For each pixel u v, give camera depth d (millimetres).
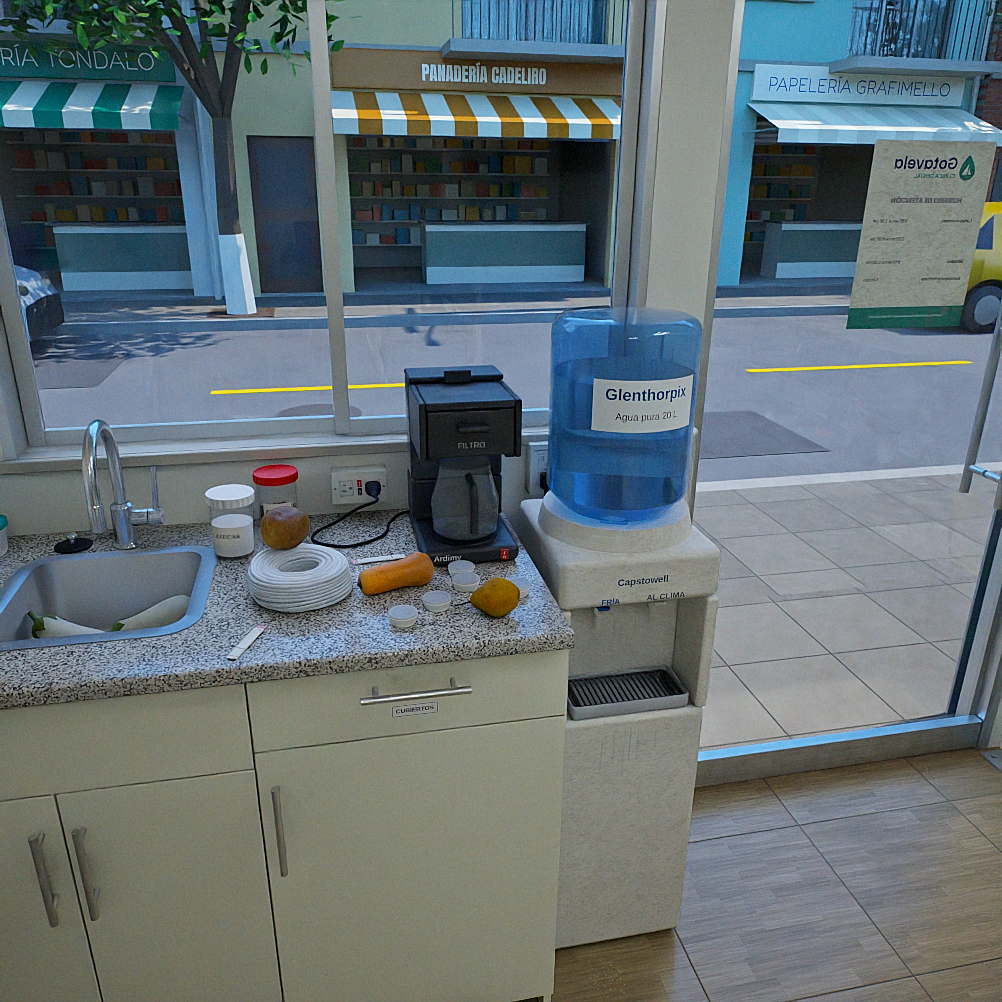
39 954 1332
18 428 1622
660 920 1813
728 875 2001
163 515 1604
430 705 1317
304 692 1262
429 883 1449
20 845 1254
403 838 1402
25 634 1422
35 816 1242
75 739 1211
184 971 1406
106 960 1364
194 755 1261
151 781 1262
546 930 1549
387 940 1476
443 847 1427
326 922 1432
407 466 1773
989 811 2213
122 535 1570
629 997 1699
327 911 1424
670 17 1564
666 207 1690
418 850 1418
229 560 1537
